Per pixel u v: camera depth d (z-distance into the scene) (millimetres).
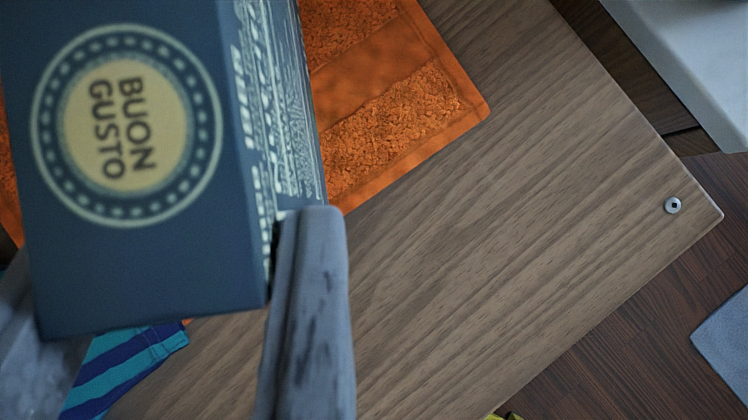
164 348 274
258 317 286
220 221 93
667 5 311
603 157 290
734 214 1181
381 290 288
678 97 335
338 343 85
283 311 92
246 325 286
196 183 93
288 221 109
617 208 290
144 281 93
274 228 114
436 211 288
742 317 1176
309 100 259
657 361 1176
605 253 290
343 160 283
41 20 92
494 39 289
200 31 93
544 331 289
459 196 289
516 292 289
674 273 1178
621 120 290
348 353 86
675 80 325
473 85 285
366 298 287
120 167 93
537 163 289
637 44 331
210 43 93
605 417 1174
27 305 95
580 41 290
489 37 289
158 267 93
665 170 290
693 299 1178
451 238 288
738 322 1175
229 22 101
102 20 93
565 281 289
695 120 337
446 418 288
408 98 284
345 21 284
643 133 290
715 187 1180
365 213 288
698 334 1175
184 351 286
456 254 288
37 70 92
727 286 1180
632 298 1176
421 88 284
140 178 93
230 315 286
